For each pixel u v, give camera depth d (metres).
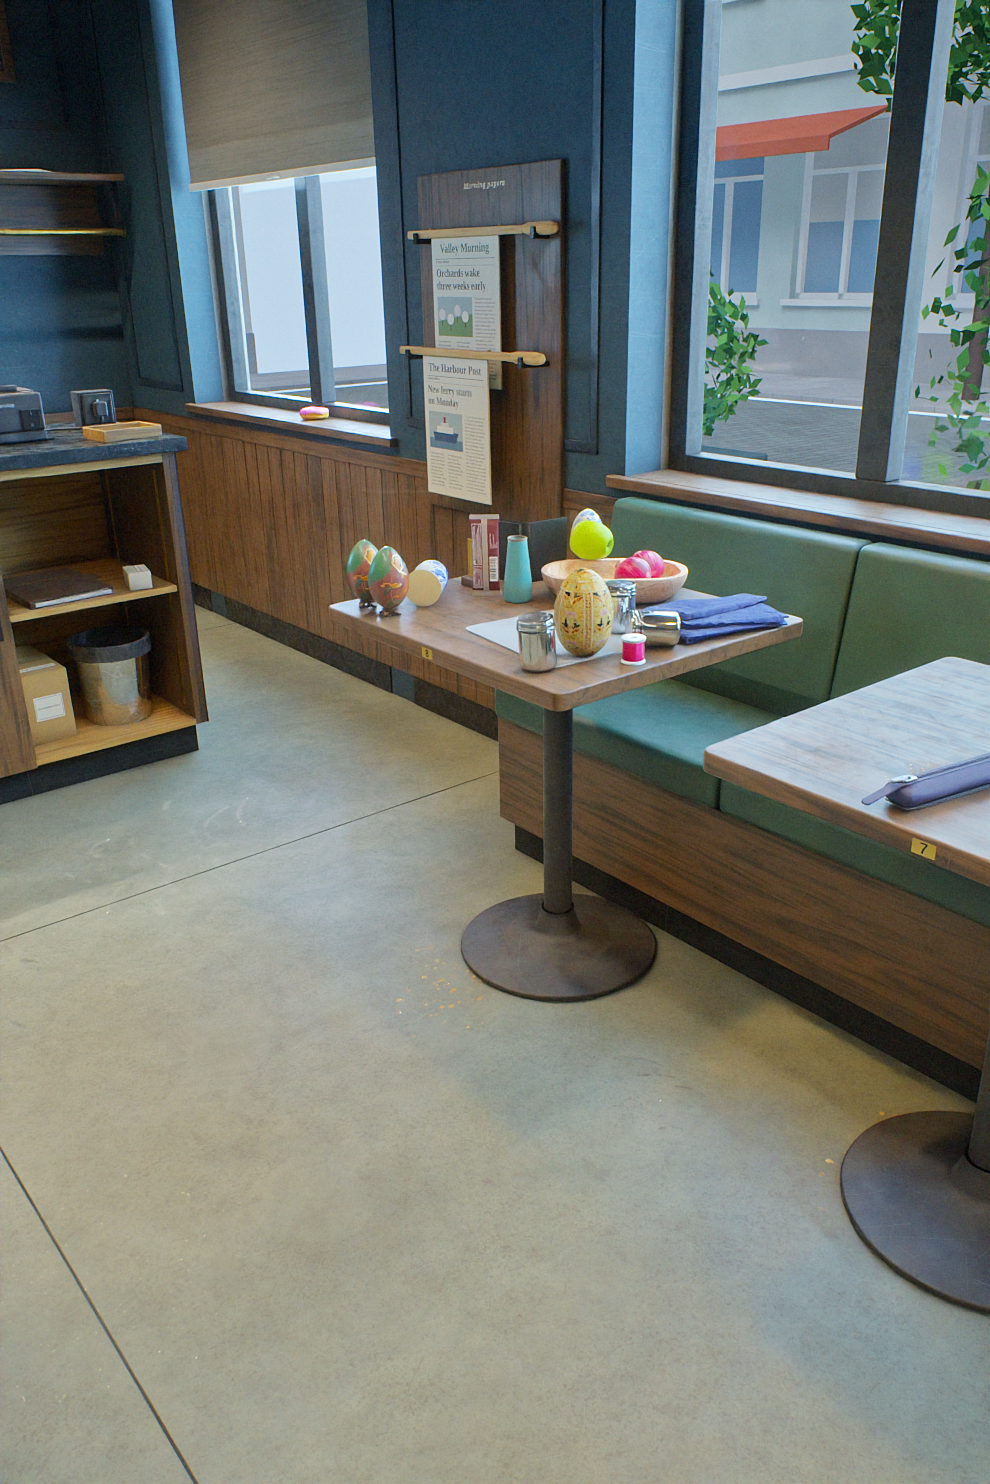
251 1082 2.118
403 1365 1.566
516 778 2.791
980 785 1.451
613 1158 1.920
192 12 4.060
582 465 3.002
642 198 2.670
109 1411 1.512
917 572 2.213
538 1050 2.187
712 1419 1.485
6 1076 2.148
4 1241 1.781
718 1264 1.713
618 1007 2.309
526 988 2.348
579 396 2.946
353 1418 1.496
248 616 4.774
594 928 2.516
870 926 2.059
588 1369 1.555
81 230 4.546
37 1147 1.971
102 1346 1.603
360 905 2.698
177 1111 2.049
